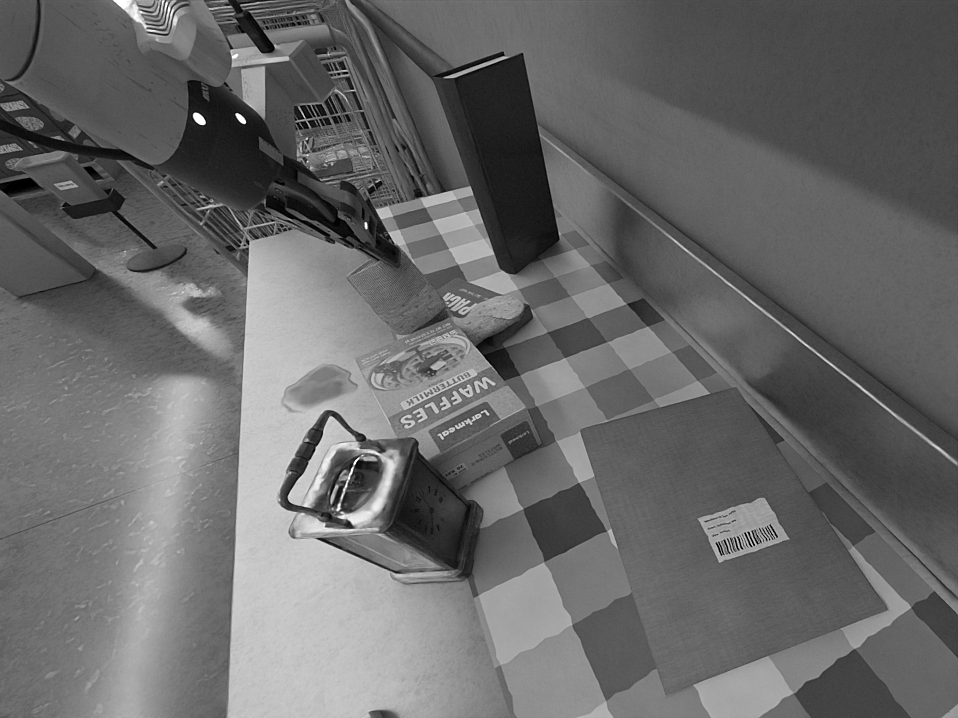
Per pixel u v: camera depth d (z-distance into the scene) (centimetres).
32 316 219.7
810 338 32.8
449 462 33.7
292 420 43.8
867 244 26.4
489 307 48.0
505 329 48.8
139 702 108.1
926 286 24.3
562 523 35.2
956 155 20.3
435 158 228.7
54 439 165.6
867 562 32.0
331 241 35.4
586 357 47.7
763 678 27.7
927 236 23.0
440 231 67.7
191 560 131.5
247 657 29.9
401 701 27.9
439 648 29.7
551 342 49.5
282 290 59.2
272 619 31.5
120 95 20.1
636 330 50.2
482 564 33.3
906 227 23.8
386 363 39.1
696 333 47.6
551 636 29.8
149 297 226.0
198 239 265.0
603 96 46.6
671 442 39.3
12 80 18.7
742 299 37.2
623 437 39.9
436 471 29.0
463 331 45.1
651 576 31.7
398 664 29.2
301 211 29.6
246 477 39.6
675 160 40.1
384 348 40.5
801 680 27.5
